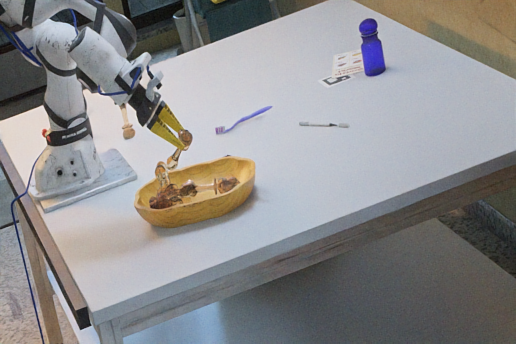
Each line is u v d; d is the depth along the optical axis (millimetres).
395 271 4377
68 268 3701
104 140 4510
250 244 3492
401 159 3676
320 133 4007
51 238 3924
